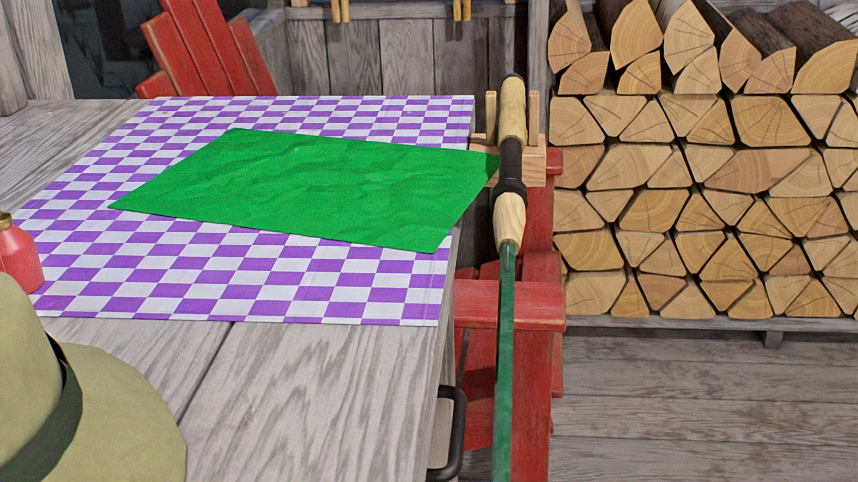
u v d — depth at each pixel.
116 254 0.633
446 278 0.589
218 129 0.876
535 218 1.701
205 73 1.367
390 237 0.639
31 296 0.582
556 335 1.450
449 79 2.173
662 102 1.764
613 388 1.898
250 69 1.538
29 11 1.019
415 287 0.574
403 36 2.133
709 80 1.719
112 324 0.547
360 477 0.414
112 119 0.920
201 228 0.668
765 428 1.761
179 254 0.630
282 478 0.415
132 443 0.415
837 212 1.832
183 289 0.583
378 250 0.624
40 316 0.559
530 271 1.658
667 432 1.761
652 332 2.092
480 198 2.322
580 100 1.792
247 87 1.507
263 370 0.496
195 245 0.642
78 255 0.634
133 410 0.440
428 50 2.144
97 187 0.750
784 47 1.686
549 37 1.710
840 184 1.801
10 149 0.847
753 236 1.874
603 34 1.867
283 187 0.732
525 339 1.242
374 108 0.919
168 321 0.548
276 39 2.066
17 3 0.994
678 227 1.886
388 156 0.788
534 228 1.712
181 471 0.416
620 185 1.848
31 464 0.366
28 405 0.370
